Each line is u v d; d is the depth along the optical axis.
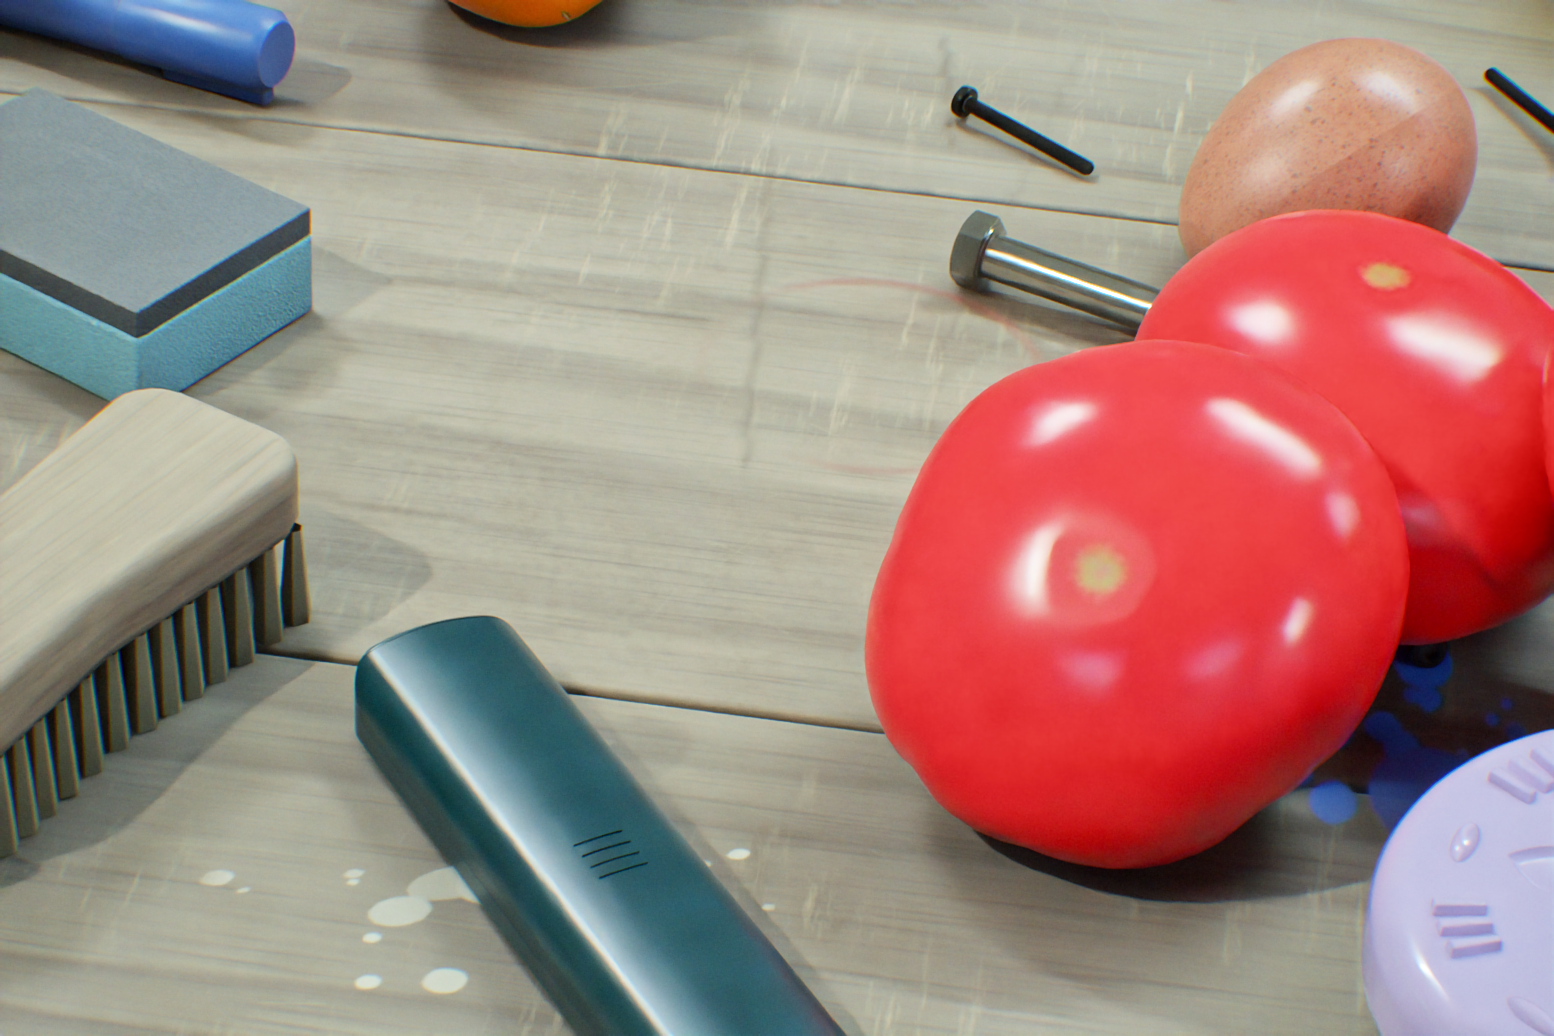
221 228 0.946
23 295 0.936
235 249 0.939
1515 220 1.035
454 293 0.980
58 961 0.782
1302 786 0.848
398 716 0.821
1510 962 0.696
